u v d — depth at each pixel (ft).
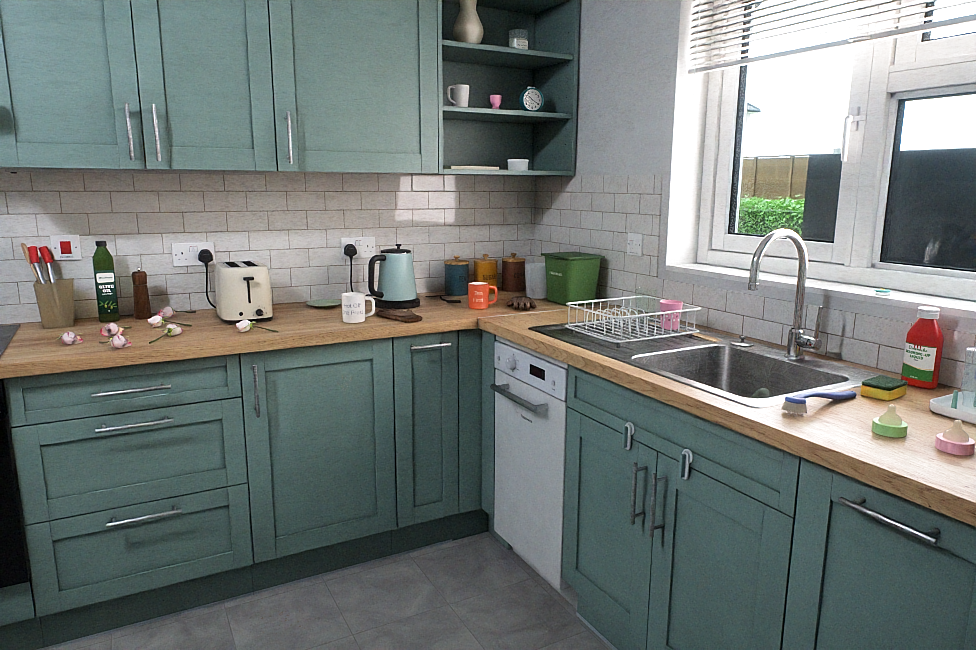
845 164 6.604
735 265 7.843
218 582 7.421
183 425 6.782
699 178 8.156
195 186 8.188
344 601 7.530
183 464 6.847
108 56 6.675
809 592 4.439
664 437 5.567
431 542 8.652
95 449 6.439
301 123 7.657
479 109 8.684
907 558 3.870
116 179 7.782
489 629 7.072
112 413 6.432
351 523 7.831
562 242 9.951
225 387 6.888
